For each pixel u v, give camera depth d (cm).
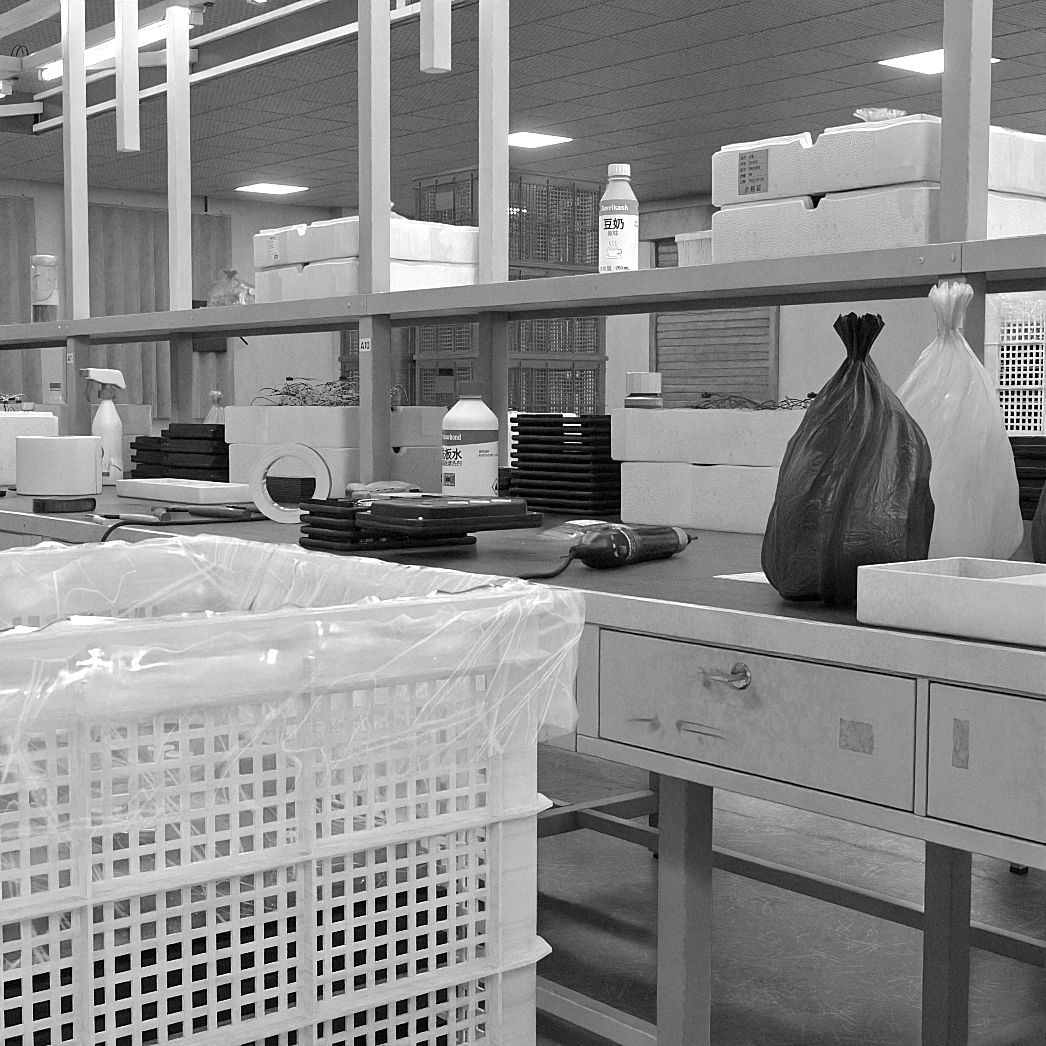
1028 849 114.1
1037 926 290.2
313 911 106.3
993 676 115.2
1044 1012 211.3
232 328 369.5
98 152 1472.6
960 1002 193.8
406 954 112.7
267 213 1839.5
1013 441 245.3
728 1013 248.3
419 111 1259.3
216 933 103.0
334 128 1338.9
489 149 293.5
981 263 183.4
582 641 149.6
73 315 371.1
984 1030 241.9
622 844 343.1
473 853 115.8
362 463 282.9
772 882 276.6
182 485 287.8
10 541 252.2
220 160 1518.7
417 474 302.8
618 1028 207.7
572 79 1132.6
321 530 192.8
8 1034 94.7
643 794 328.3
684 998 163.9
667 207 1801.1
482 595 114.1
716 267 214.8
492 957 117.0
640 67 1091.4
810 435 138.1
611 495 251.9
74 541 234.1
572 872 322.5
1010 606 117.3
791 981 262.1
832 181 200.2
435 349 667.8
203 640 100.0
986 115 186.8
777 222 207.1
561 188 706.9
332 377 1906.7
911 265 190.7
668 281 221.8
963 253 185.1
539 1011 248.8
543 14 943.5
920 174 190.4
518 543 200.7
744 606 139.2
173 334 389.2
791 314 1670.0
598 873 321.9
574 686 150.7
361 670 108.8
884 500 135.2
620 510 253.4
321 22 462.9
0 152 1474.7
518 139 1385.5
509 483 268.9
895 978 263.6
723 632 135.3
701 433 223.4
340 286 285.7
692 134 1361.6
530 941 119.9
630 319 1854.6
